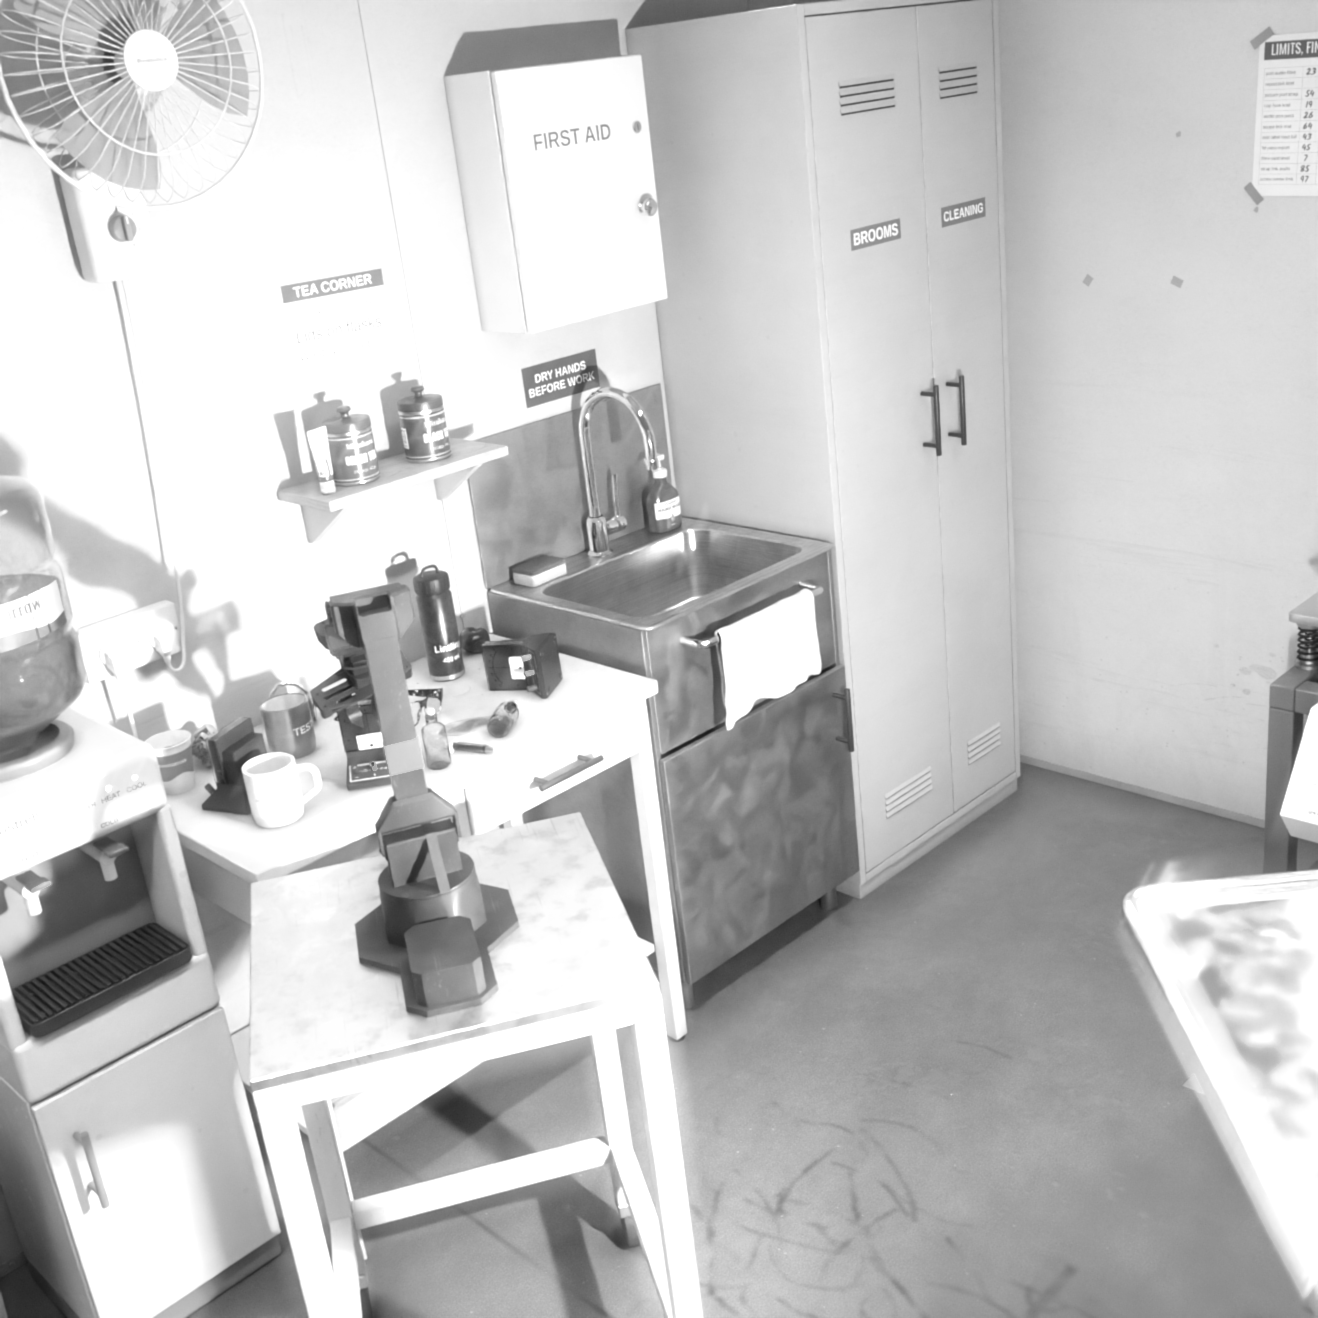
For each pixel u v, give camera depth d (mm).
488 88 2663
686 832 2879
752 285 2998
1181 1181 2459
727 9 3204
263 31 2484
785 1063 2859
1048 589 3678
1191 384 3241
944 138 3077
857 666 3195
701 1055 2911
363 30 2612
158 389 2468
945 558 3352
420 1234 2540
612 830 2985
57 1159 2191
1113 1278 2287
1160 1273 2286
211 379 2530
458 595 2983
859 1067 2824
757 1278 2366
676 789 2837
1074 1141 2574
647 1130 1865
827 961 3161
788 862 3123
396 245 2736
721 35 2848
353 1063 1713
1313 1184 1159
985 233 3236
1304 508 3154
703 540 3256
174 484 2518
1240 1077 1283
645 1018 1792
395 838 1892
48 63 2255
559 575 3041
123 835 2301
